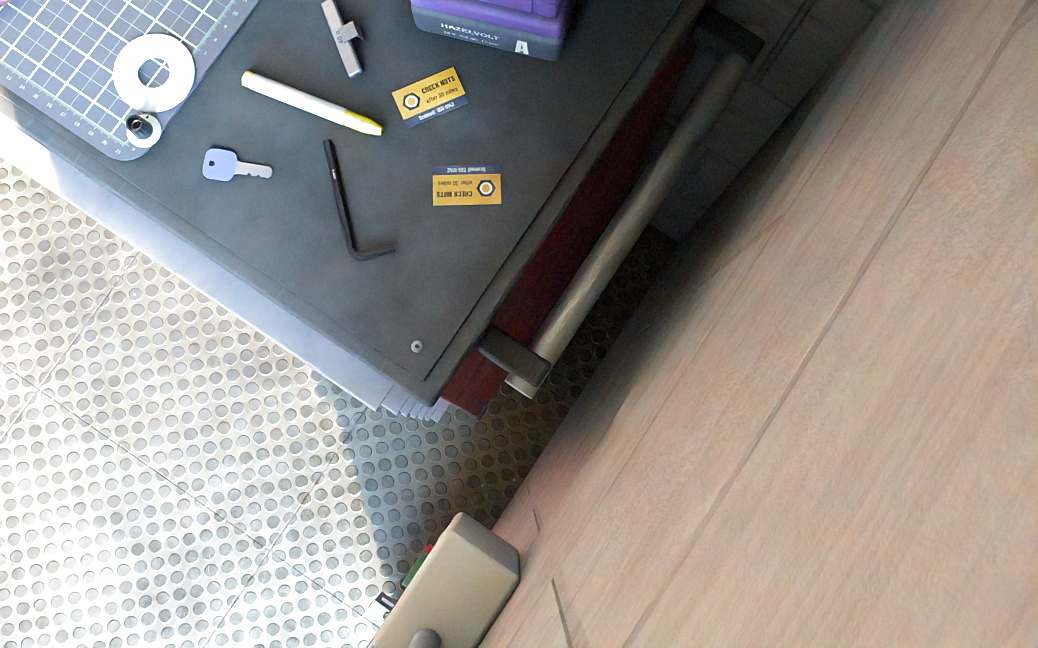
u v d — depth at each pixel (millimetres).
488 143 672
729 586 193
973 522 118
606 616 287
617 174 994
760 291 403
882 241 253
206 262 704
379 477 1577
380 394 692
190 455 1578
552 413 1594
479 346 714
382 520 1568
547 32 632
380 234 663
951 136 254
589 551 401
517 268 664
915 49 417
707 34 749
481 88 677
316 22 682
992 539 111
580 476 655
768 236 497
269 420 1587
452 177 668
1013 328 142
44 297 1610
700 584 214
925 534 128
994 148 209
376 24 683
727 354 382
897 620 120
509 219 665
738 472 245
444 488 1575
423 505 1571
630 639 242
